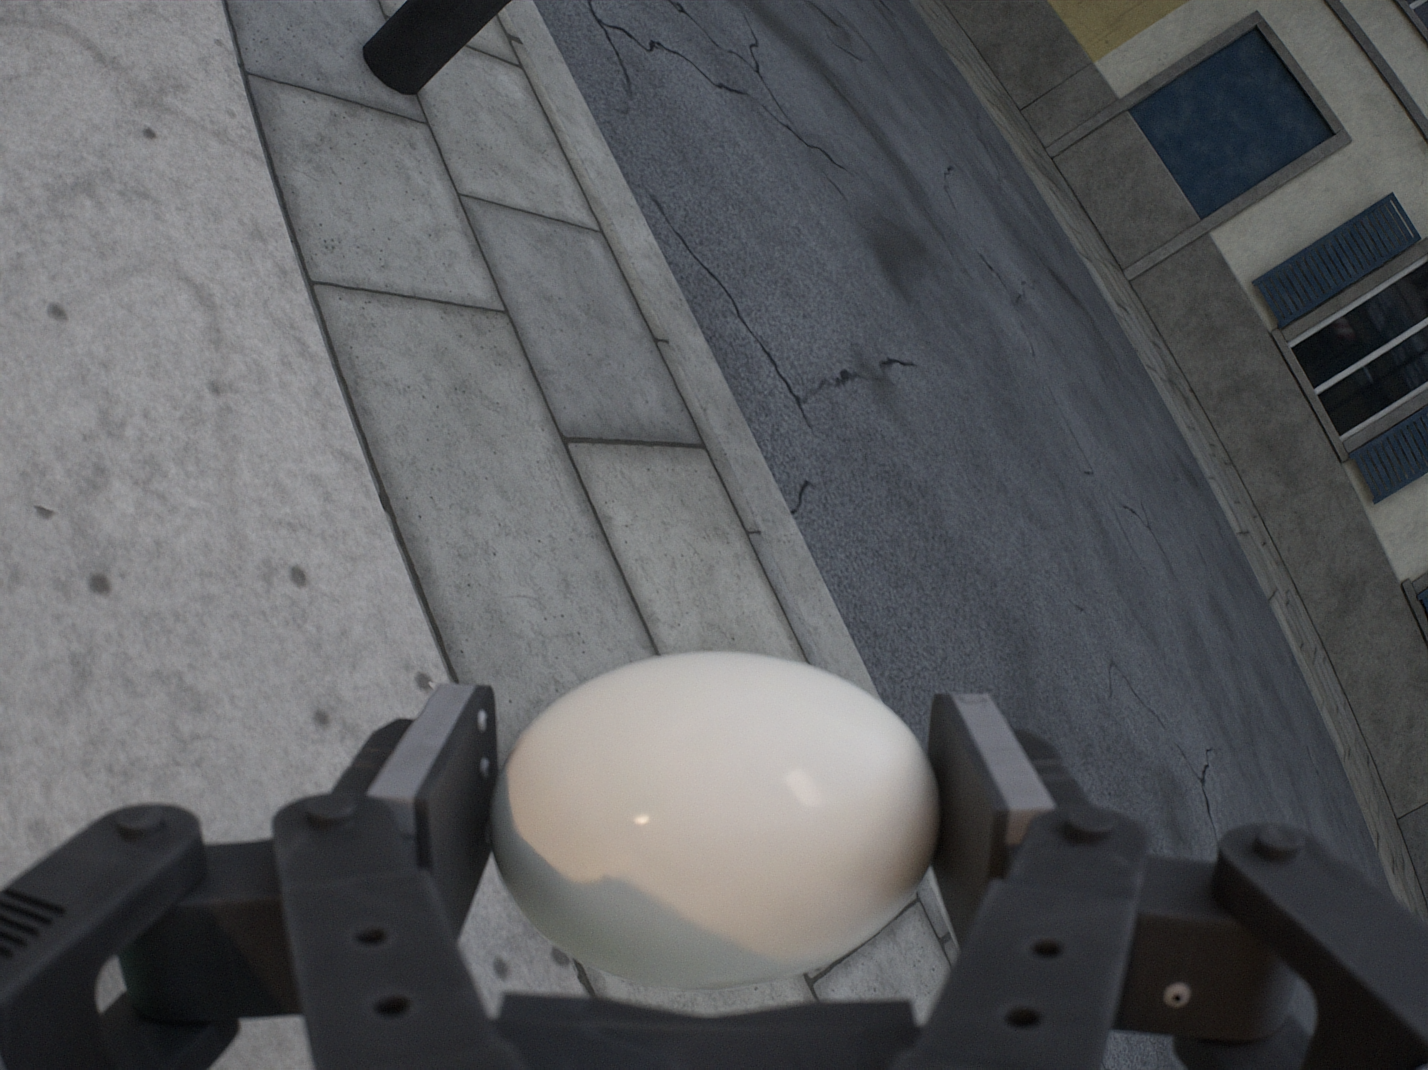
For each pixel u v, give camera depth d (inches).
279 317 9.72
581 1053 2.95
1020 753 4.99
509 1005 3.21
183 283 8.97
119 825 3.84
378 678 8.68
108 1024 3.81
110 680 6.80
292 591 8.42
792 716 5.12
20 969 2.92
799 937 4.95
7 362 7.18
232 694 7.54
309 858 3.86
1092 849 4.02
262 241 10.00
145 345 8.34
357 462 9.66
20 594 6.52
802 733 5.07
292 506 8.83
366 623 8.86
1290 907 3.49
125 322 8.27
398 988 2.83
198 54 10.45
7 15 8.40
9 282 7.46
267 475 8.77
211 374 8.78
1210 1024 3.88
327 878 3.73
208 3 10.96
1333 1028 3.10
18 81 8.26
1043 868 3.89
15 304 7.43
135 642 7.10
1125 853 3.97
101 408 7.73
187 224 9.31
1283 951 3.46
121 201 8.77
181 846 3.84
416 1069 2.37
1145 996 3.95
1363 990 2.98
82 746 6.41
